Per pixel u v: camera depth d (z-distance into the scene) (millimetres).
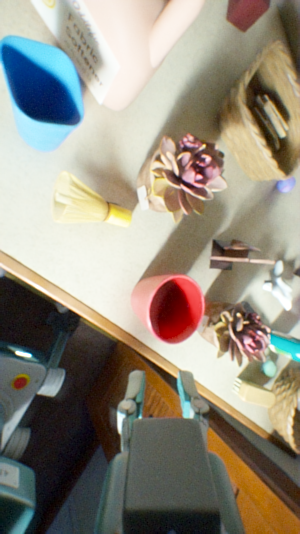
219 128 454
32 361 757
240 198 517
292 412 587
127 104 348
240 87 388
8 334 1108
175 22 239
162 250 429
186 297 393
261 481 580
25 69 248
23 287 1114
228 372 560
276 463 775
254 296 581
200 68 428
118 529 90
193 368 502
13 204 308
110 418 1082
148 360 1254
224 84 458
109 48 265
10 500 409
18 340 1131
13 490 421
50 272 337
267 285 561
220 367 545
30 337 1154
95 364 1338
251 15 435
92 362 1327
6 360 711
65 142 330
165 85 397
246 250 462
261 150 436
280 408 615
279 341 573
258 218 555
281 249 613
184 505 78
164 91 397
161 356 456
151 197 345
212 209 480
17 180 308
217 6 431
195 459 91
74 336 1259
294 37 520
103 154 357
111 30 254
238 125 425
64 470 1322
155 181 320
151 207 376
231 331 394
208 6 422
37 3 289
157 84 390
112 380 1214
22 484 444
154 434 101
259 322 420
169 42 258
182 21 236
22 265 320
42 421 1232
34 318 1153
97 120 349
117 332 401
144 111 383
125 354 1249
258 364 616
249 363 597
